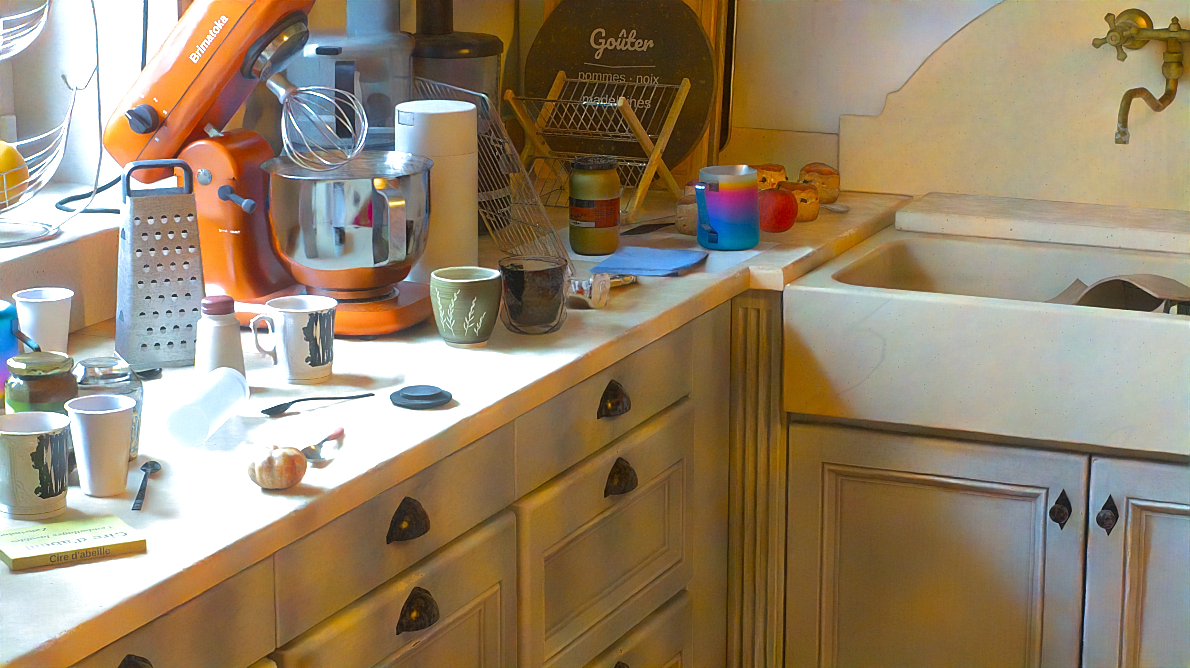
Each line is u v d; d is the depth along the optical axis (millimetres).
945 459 3832
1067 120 4264
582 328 3489
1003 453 3795
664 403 3670
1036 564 3817
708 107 4398
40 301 3222
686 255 3899
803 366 3859
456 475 3099
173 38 3462
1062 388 3713
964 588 3877
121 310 3297
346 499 2816
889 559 3914
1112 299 3824
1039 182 4303
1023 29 4262
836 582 3952
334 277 3428
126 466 2769
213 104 3484
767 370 3918
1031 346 3718
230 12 3420
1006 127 4306
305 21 3484
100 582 2497
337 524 2847
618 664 3573
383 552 2950
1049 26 4244
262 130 3898
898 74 4390
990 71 4297
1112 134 4240
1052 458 3768
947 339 3764
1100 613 3788
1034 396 3731
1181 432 3660
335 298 3466
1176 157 4208
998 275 4130
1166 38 4108
